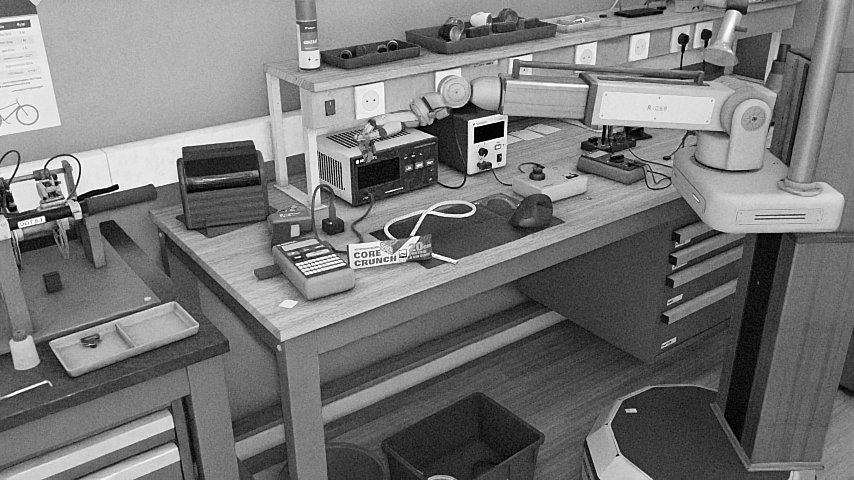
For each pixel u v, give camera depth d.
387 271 1.735
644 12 2.601
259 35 2.091
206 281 1.875
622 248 2.425
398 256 1.750
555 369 2.965
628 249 2.406
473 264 1.773
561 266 2.672
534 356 3.044
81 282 1.679
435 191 2.150
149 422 1.485
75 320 1.540
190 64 2.009
